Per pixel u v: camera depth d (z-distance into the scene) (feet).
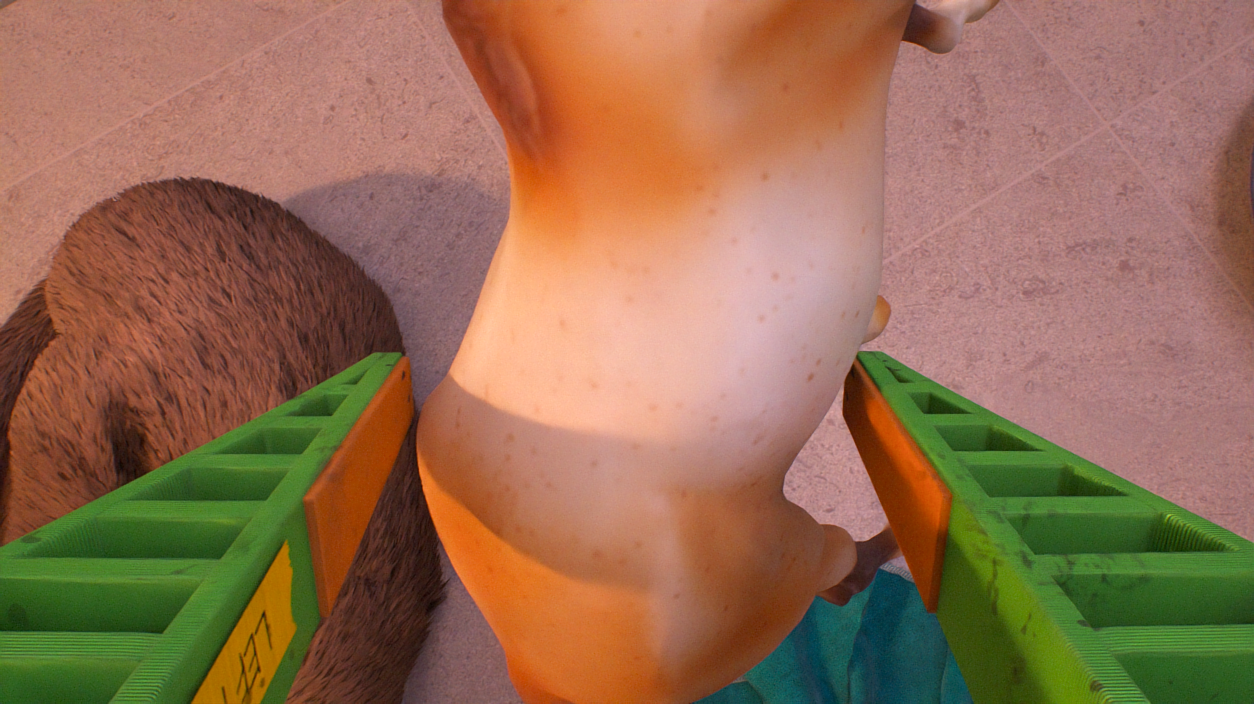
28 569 0.268
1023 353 1.828
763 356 0.370
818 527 0.497
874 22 0.356
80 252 1.487
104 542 0.302
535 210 0.362
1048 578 0.263
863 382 0.425
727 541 0.414
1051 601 0.252
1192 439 1.790
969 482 0.321
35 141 1.933
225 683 0.249
